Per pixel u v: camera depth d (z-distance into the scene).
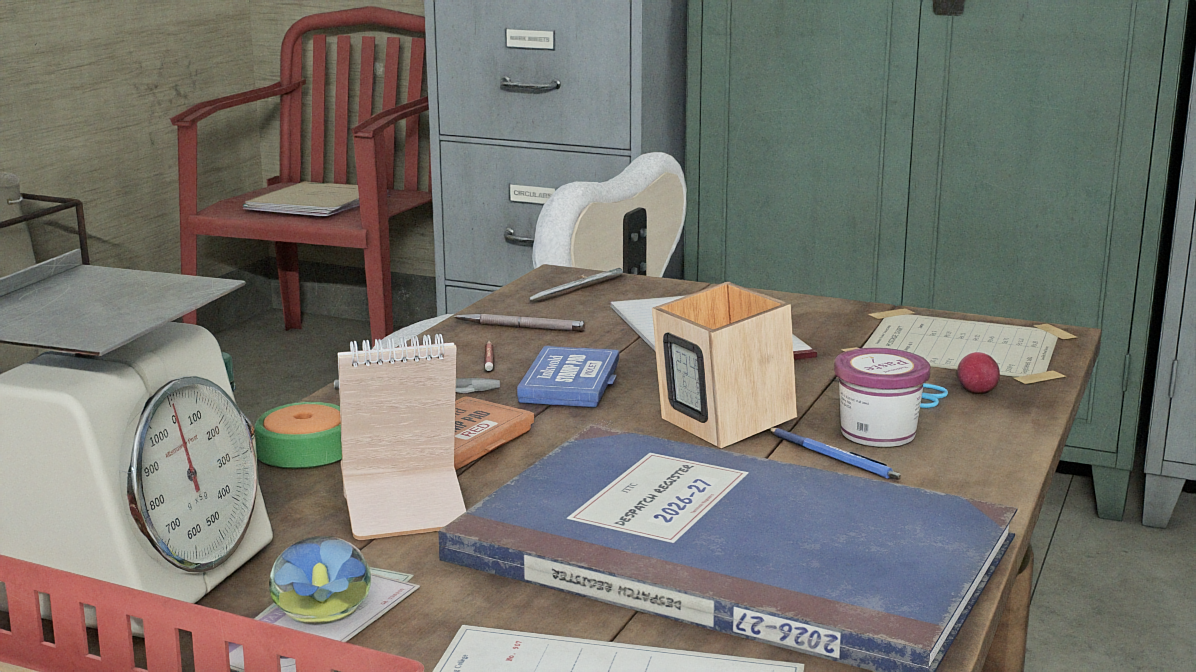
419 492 1.056
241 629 0.771
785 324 1.173
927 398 1.271
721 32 2.809
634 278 1.634
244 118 3.884
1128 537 2.715
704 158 2.899
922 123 2.703
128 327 0.860
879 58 2.701
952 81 2.659
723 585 0.905
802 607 0.879
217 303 3.877
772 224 2.881
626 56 2.774
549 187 2.923
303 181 3.936
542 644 0.880
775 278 2.912
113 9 3.392
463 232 3.036
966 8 2.612
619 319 1.492
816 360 1.370
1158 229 2.588
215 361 0.961
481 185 2.986
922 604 0.881
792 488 1.042
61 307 0.898
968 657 0.865
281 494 1.089
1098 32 2.533
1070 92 2.581
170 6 3.567
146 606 0.797
